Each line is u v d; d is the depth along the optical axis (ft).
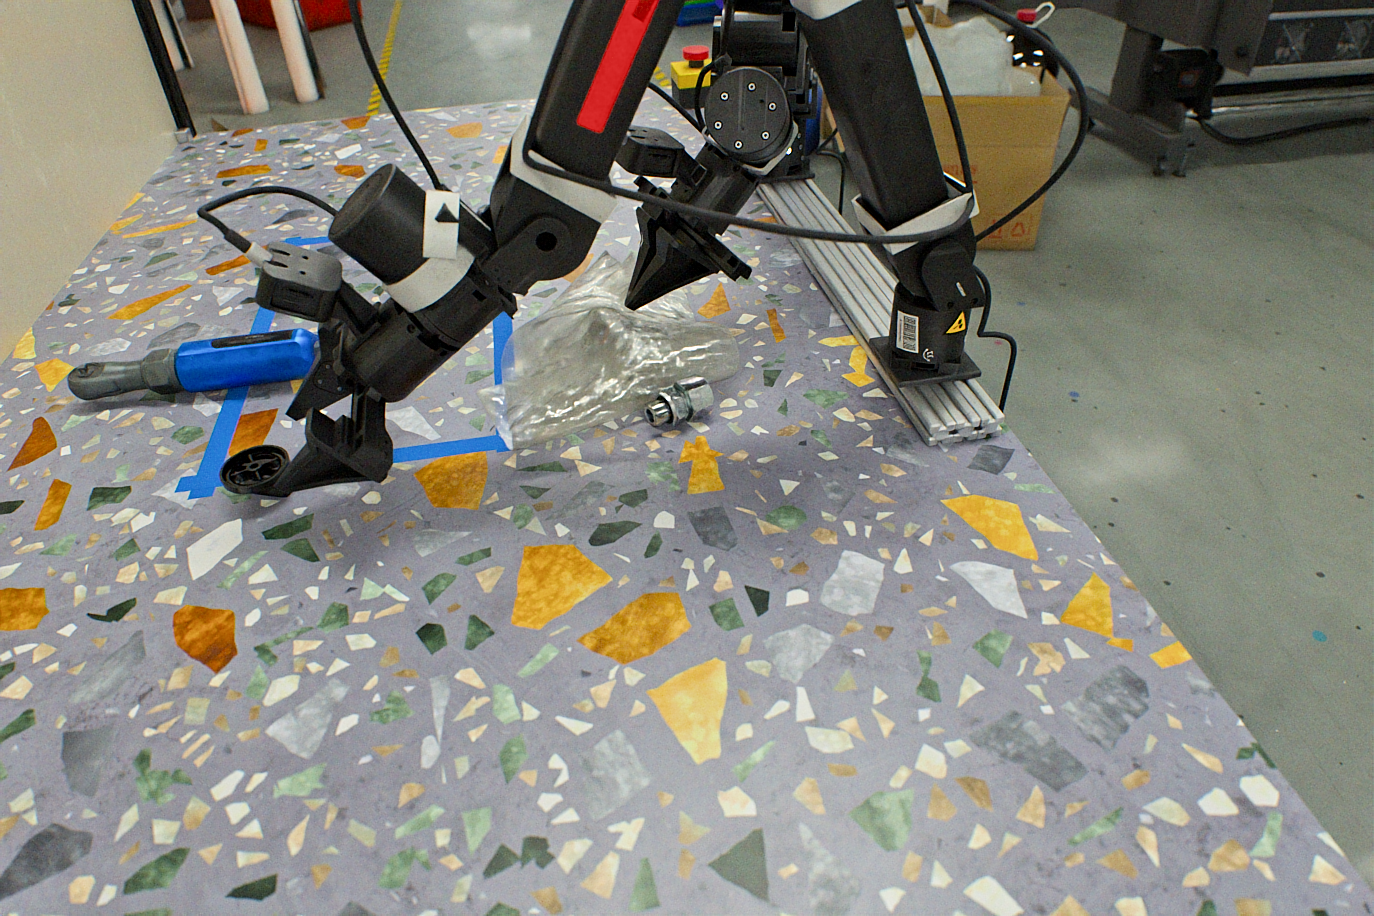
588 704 1.613
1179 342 7.113
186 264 3.166
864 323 2.523
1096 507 5.599
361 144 4.131
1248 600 4.936
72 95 3.292
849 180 10.046
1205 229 8.778
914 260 2.033
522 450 2.220
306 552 1.954
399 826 1.433
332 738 1.571
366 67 14.892
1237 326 7.283
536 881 1.355
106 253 3.278
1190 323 7.343
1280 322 7.315
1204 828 1.375
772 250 3.066
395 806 1.462
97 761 1.542
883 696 1.603
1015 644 1.684
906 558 1.876
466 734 1.570
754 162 2.280
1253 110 9.778
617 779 1.490
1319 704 4.371
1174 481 5.768
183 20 19.015
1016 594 1.784
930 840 1.384
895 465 2.122
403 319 1.855
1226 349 7.009
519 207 1.733
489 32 16.545
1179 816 1.394
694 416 2.265
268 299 1.740
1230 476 5.786
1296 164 10.122
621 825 1.424
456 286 1.803
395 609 1.812
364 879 1.364
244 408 2.414
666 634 1.737
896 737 1.535
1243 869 1.319
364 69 14.793
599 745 1.544
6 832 1.434
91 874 1.375
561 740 1.554
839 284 2.714
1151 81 9.683
